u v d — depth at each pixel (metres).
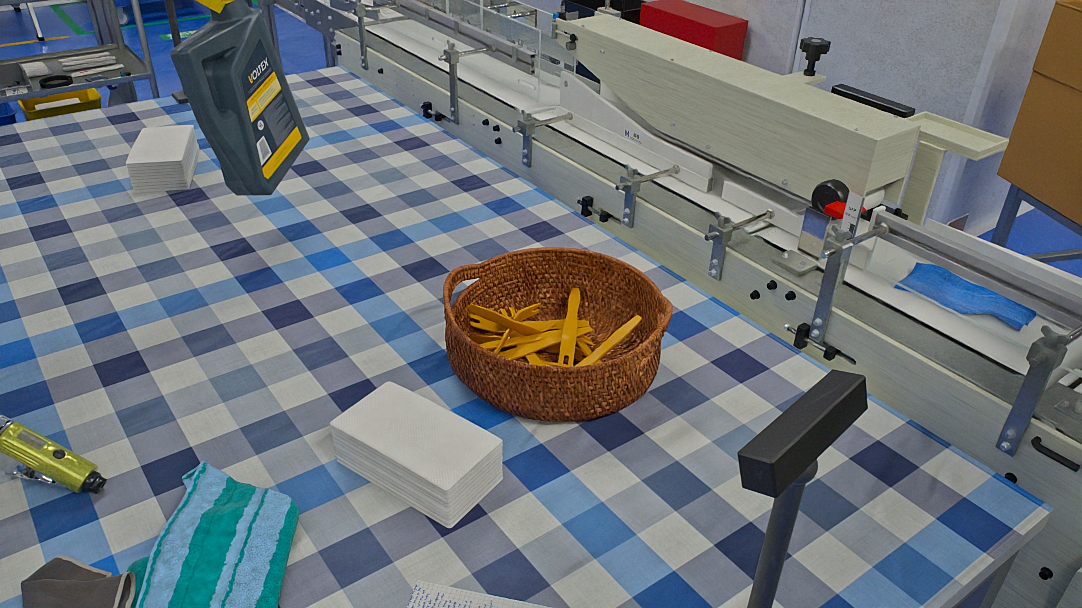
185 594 0.820
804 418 0.553
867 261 1.432
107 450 1.017
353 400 1.106
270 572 0.847
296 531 0.920
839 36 3.369
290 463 1.007
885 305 1.441
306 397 1.108
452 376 1.153
